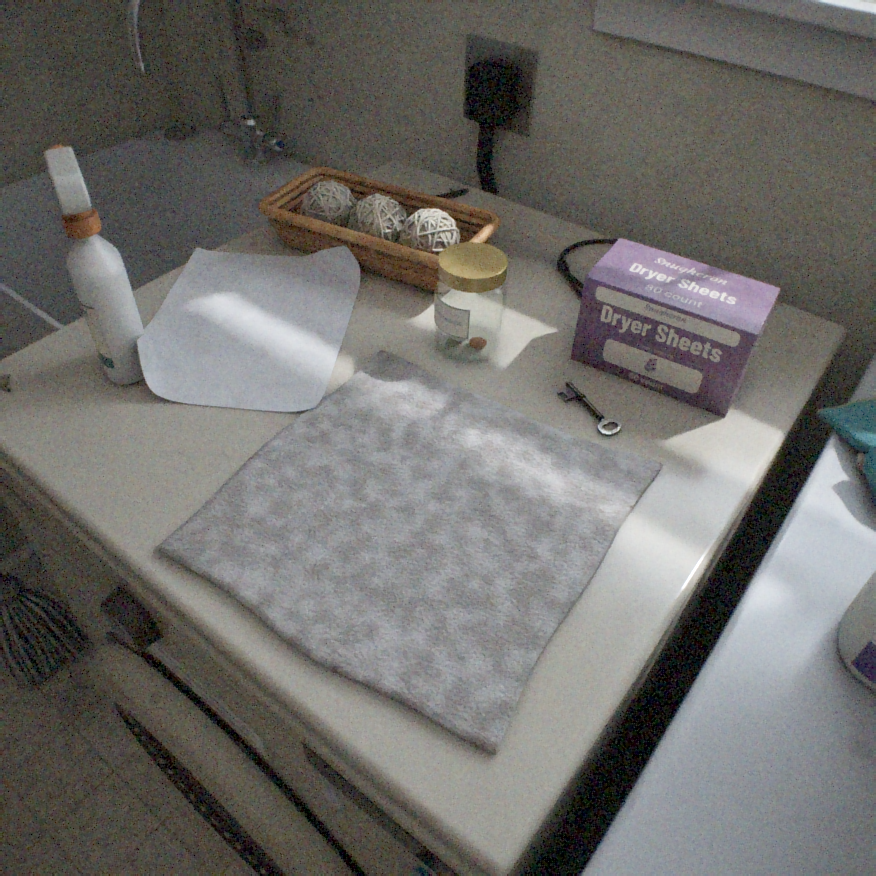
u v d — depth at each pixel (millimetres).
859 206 799
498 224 844
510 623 526
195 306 813
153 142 1384
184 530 580
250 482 618
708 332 651
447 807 440
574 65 919
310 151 1320
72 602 934
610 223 1016
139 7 1006
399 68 1093
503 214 979
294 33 1182
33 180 1274
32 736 1432
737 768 454
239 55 1181
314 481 624
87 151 1366
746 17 753
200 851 1291
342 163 1285
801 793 442
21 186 1262
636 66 870
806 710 482
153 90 1416
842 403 943
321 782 548
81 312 1459
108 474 631
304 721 489
